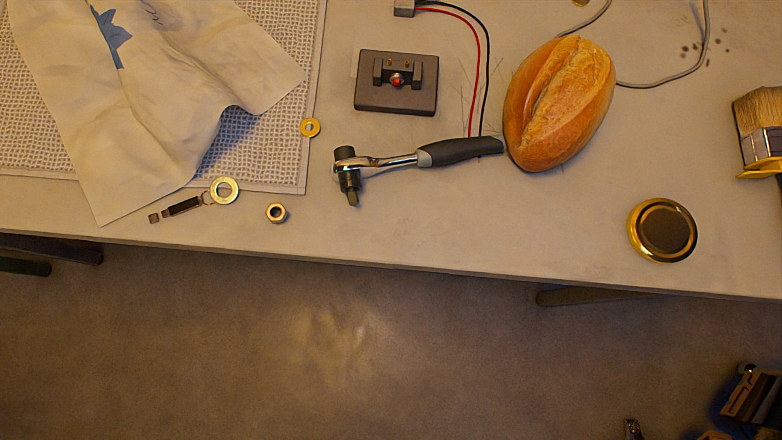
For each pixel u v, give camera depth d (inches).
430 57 18.60
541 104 15.88
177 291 51.52
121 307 50.99
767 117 17.39
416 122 18.50
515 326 51.24
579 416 49.09
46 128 18.03
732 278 17.19
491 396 49.42
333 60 19.11
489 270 17.12
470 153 17.36
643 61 19.36
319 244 17.23
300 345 50.35
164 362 49.67
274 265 52.41
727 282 17.15
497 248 17.31
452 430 48.53
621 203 17.83
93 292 51.33
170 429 48.08
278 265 52.42
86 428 47.96
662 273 17.19
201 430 48.11
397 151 18.18
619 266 17.23
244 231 17.30
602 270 17.18
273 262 52.50
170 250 52.62
